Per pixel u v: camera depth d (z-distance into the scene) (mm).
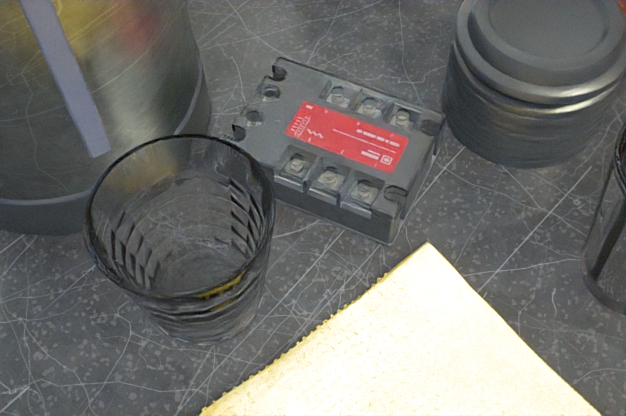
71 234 434
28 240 433
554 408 360
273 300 408
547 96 393
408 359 377
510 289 406
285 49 502
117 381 387
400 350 379
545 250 417
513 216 429
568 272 410
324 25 512
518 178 443
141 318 405
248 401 364
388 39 503
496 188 440
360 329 386
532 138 422
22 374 391
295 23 514
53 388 387
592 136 442
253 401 362
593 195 435
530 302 402
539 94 393
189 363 391
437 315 387
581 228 424
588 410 362
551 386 365
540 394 364
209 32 513
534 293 404
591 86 394
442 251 419
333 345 380
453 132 460
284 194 429
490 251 418
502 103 408
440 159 452
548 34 407
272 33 510
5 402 384
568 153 441
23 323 406
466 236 424
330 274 415
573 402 364
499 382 367
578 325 394
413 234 426
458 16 424
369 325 387
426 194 439
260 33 510
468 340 379
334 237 427
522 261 414
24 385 388
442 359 376
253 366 389
